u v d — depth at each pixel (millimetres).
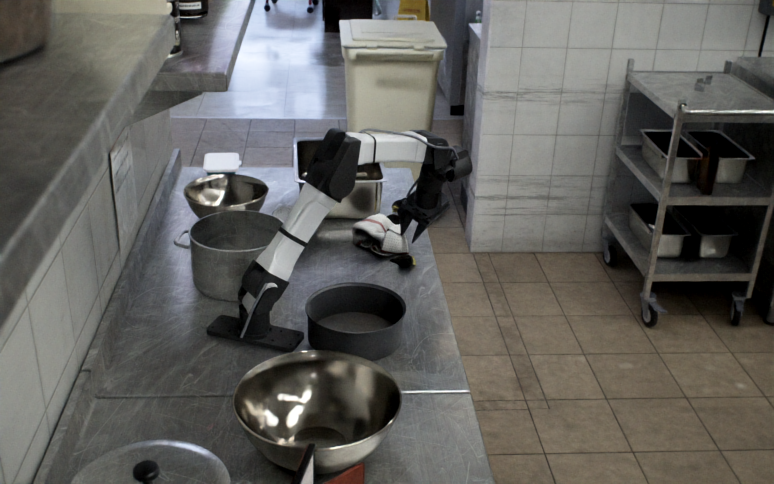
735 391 3289
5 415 1254
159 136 2491
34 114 633
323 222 2379
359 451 1398
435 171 1927
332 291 1909
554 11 3785
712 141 3423
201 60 1528
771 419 3140
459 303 3826
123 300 1894
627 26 3834
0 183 516
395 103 4317
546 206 4196
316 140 2633
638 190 4189
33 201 494
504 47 3841
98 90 691
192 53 1571
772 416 3156
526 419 3098
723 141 3789
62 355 1536
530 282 4022
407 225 2077
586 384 3302
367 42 4186
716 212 4123
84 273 1683
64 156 559
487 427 3051
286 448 1365
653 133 3829
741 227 3881
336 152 1811
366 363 1589
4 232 457
